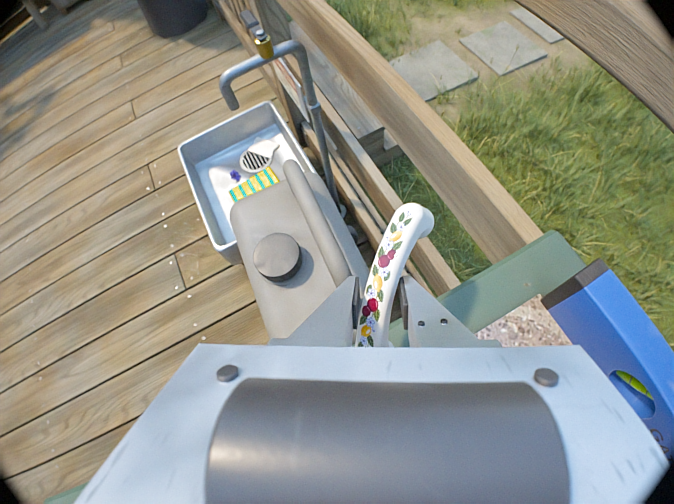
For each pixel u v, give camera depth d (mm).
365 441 54
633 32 119
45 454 934
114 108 1516
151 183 1293
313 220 455
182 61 1577
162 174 1304
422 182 1661
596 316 180
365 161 724
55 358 1060
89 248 1216
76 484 890
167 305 1082
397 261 173
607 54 137
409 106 415
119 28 1821
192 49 1607
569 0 139
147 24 1781
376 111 515
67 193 1345
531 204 1485
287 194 604
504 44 2036
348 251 550
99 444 932
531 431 52
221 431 58
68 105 1594
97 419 963
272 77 1135
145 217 1233
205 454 69
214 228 948
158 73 1569
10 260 1255
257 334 1006
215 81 1479
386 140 1638
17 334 1115
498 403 58
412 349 99
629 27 119
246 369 95
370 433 55
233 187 1064
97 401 985
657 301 1326
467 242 1490
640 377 164
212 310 1055
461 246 1471
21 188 1419
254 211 599
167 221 1211
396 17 2229
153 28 1683
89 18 1957
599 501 50
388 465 52
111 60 1692
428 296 158
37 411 994
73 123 1526
